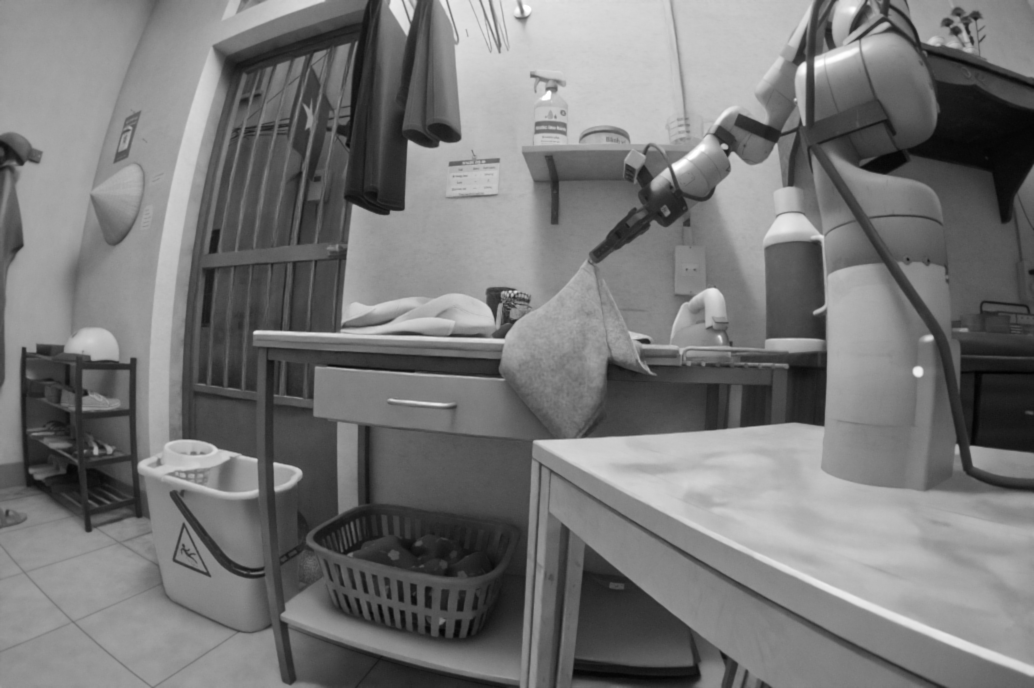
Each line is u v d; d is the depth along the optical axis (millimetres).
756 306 996
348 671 815
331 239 4172
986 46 833
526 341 630
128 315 1446
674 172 598
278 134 4314
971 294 858
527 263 1114
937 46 583
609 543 246
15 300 1246
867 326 221
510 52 1162
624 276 1065
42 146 1269
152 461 973
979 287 852
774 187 998
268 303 1507
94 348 1250
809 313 784
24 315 1300
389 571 722
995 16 814
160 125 1495
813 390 605
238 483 1173
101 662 566
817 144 241
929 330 195
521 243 1120
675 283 1007
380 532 1048
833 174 231
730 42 1035
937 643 68
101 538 1091
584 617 750
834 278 250
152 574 996
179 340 1551
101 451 1272
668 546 194
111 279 1495
